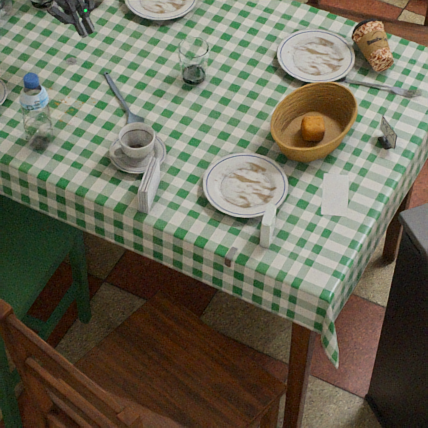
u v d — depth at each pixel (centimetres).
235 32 300.3
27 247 294.9
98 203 265.4
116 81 288.9
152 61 293.4
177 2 306.0
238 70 291.8
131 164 271.2
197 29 300.9
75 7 279.4
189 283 344.2
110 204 264.8
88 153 274.2
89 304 330.5
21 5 305.8
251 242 258.6
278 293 255.5
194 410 266.8
